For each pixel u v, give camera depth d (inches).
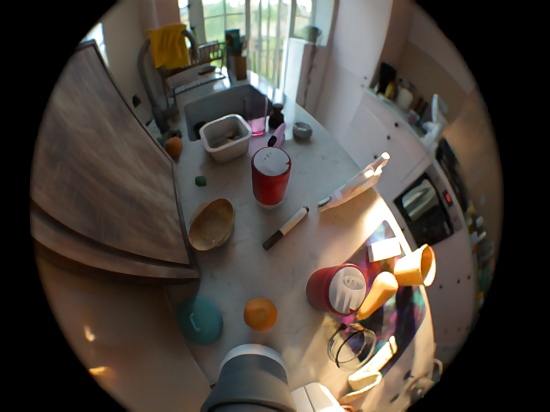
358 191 13.61
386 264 11.40
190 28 21.15
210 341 7.91
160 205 9.60
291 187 15.15
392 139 35.32
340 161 17.18
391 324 8.33
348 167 16.82
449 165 23.05
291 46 41.27
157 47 8.46
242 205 14.10
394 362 5.61
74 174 2.14
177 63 12.73
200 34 26.54
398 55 22.92
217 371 7.13
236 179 15.39
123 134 6.51
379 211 14.23
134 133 8.07
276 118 17.82
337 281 6.92
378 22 13.96
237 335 9.02
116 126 5.67
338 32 30.05
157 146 12.36
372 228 13.31
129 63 9.09
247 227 13.18
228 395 2.75
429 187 25.36
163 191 10.84
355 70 36.42
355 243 12.63
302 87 54.06
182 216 12.78
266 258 12.03
